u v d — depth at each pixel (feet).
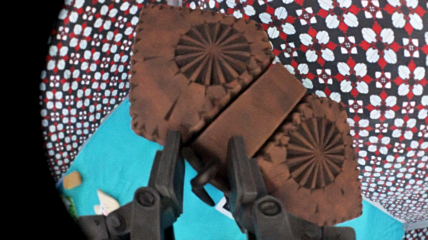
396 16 0.401
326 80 0.847
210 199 0.306
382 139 0.821
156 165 0.210
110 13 0.564
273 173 0.365
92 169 0.697
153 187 0.172
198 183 0.196
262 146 0.406
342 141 0.457
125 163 0.901
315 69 0.857
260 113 0.405
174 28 0.388
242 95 0.404
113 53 0.807
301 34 0.775
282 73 0.456
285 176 0.371
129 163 0.918
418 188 0.736
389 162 0.844
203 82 0.381
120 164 0.875
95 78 0.722
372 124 0.789
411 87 0.513
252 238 0.187
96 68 0.690
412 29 0.372
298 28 0.760
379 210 1.187
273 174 0.365
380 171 0.950
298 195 0.366
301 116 0.432
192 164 0.221
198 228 0.844
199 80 0.384
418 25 0.338
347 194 0.408
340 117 0.472
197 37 0.407
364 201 1.236
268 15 0.779
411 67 0.466
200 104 0.360
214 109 0.368
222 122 0.371
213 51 0.405
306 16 0.692
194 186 0.201
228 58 0.413
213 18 0.435
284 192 0.359
